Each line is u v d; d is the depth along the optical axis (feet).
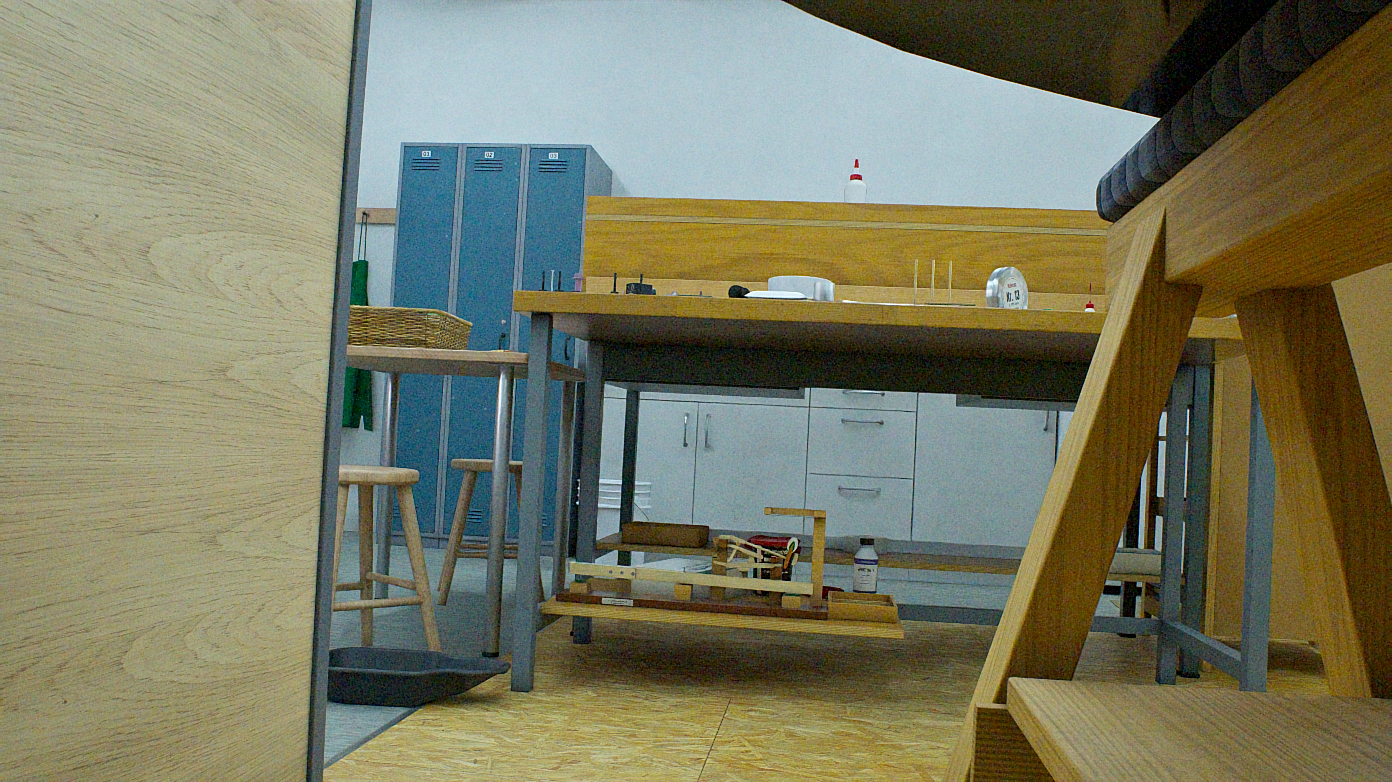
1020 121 17.201
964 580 15.341
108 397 2.692
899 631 7.585
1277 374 2.027
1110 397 1.997
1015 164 17.181
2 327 2.320
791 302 7.449
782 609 7.867
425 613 8.256
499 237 16.422
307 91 3.636
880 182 17.422
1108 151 17.017
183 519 3.042
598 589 8.802
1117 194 2.253
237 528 3.332
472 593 12.147
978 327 7.293
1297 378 1.959
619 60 18.024
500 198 16.448
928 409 15.297
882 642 10.405
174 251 2.941
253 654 3.455
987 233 9.603
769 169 17.644
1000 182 17.196
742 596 8.831
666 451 15.711
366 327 9.237
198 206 3.043
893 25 1.650
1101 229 9.490
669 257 9.932
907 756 6.549
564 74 18.126
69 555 2.569
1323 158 1.333
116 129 2.666
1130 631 9.056
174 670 3.022
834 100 17.569
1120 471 1.989
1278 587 9.513
